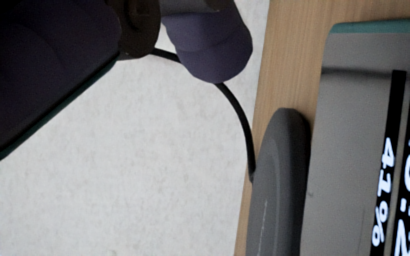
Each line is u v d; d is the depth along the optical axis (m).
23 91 0.106
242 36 0.163
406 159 0.202
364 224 0.231
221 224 0.558
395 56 0.220
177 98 0.538
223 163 0.549
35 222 0.554
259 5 0.525
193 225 0.558
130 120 0.540
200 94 0.537
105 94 0.535
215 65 0.162
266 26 0.507
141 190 0.551
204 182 0.551
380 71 0.231
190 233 0.559
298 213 0.339
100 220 0.555
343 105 0.266
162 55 0.503
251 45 0.166
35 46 0.109
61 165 0.545
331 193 0.269
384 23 0.235
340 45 0.277
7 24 0.111
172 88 0.536
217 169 0.549
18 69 0.106
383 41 0.231
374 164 0.228
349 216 0.246
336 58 0.281
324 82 0.294
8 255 0.559
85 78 0.116
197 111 0.540
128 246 0.560
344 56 0.271
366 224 0.229
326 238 0.269
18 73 0.106
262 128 0.484
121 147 0.544
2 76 0.105
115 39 0.120
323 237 0.273
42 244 0.558
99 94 0.535
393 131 0.214
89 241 0.558
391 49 0.223
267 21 0.505
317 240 0.281
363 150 0.239
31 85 0.107
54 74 0.110
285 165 0.350
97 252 0.560
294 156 0.349
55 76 0.110
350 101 0.258
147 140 0.543
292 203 0.340
